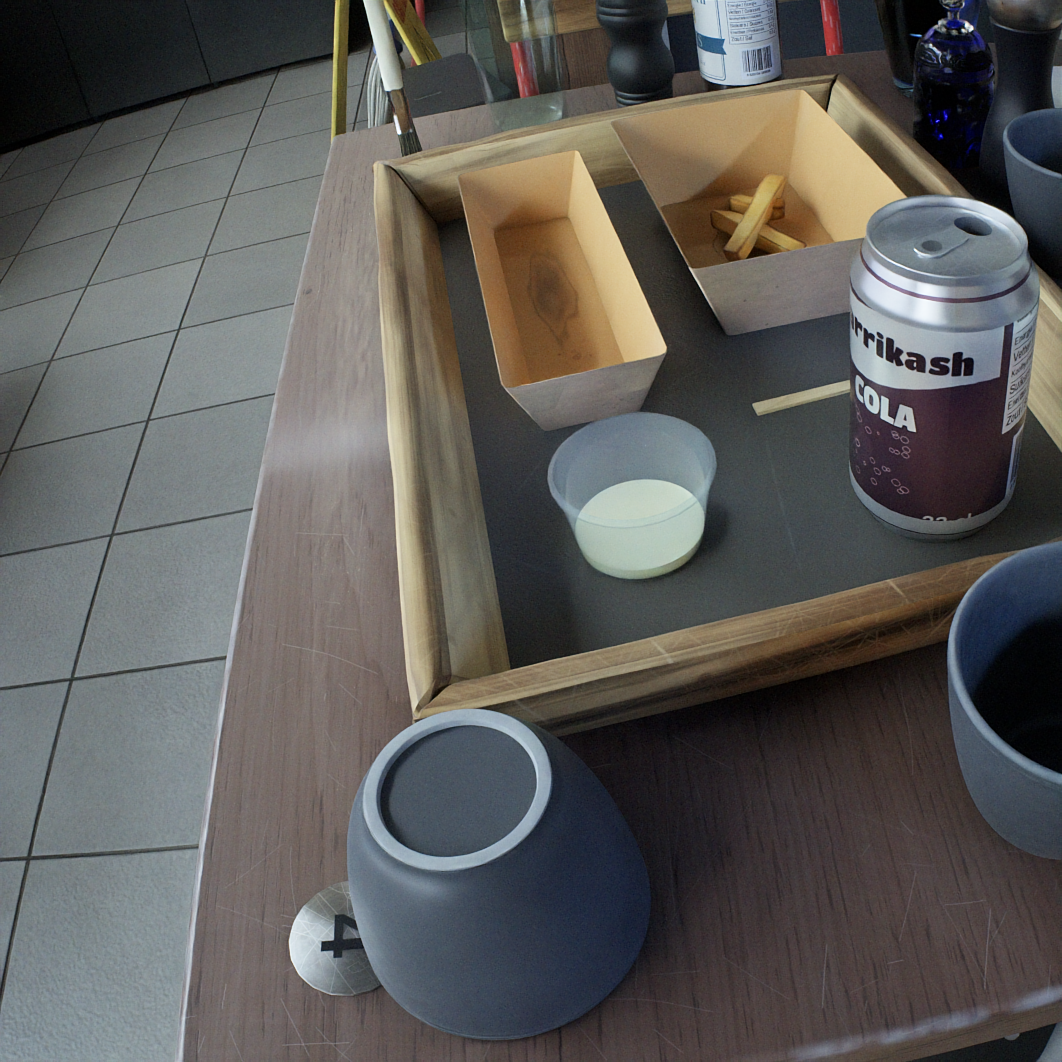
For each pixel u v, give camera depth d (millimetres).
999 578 312
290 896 353
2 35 3045
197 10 3076
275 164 2697
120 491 1813
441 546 404
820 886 324
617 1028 303
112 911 1224
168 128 3092
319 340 593
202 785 1343
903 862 323
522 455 481
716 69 700
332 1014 320
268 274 2263
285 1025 319
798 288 495
